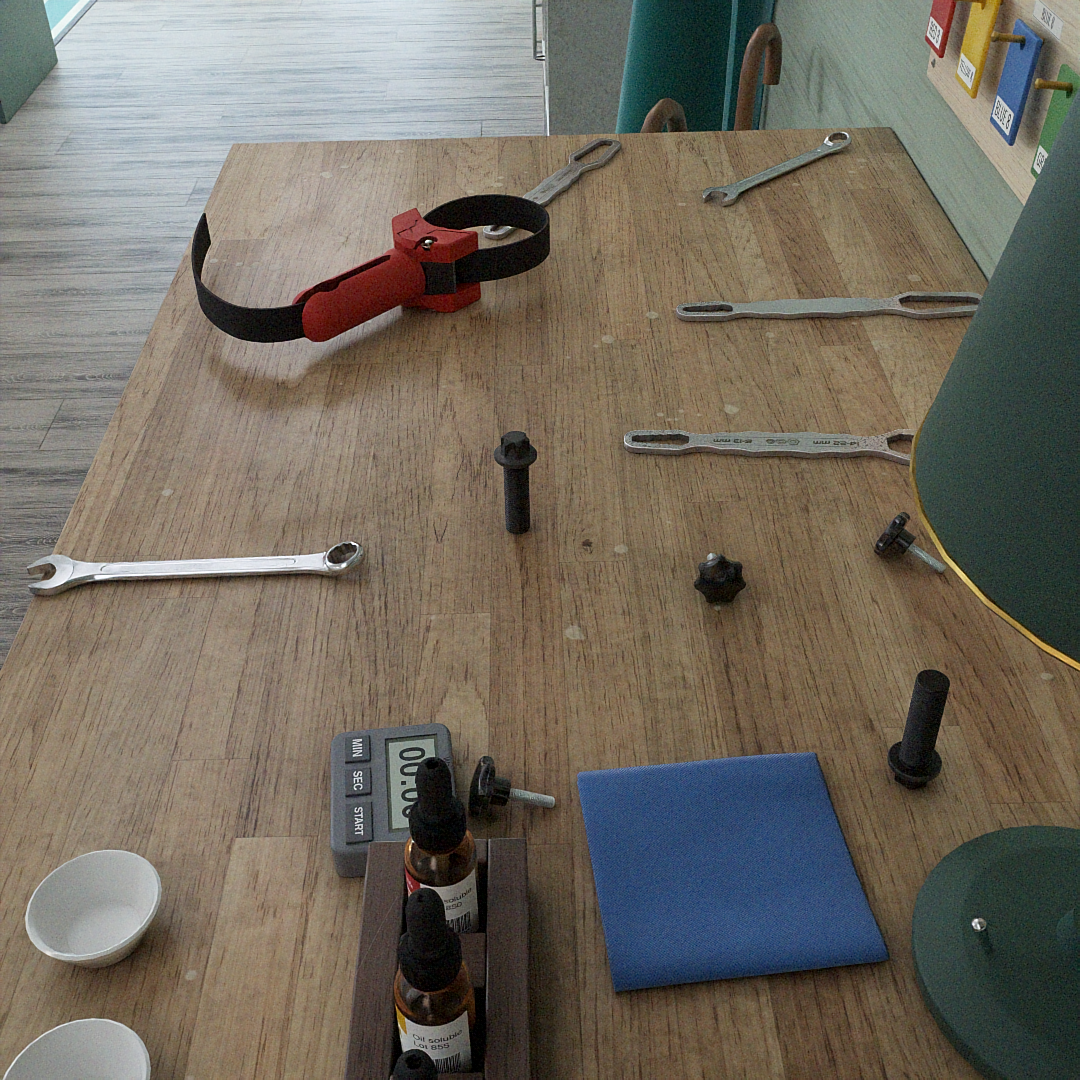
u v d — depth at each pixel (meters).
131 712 0.720
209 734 0.705
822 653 0.745
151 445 0.928
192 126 3.900
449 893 0.550
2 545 2.310
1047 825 0.645
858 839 0.641
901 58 1.340
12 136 3.865
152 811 0.664
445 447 0.919
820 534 0.832
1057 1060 0.526
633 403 0.959
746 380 0.981
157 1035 0.565
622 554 0.820
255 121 3.922
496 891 0.578
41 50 4.246
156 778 0.681
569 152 1.339
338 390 0.982
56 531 2.339
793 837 0.635
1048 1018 0.538
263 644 0.761
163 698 0.728
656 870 0.621
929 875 0.606
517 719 0.709
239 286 1.119
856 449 0.897
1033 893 0.584
